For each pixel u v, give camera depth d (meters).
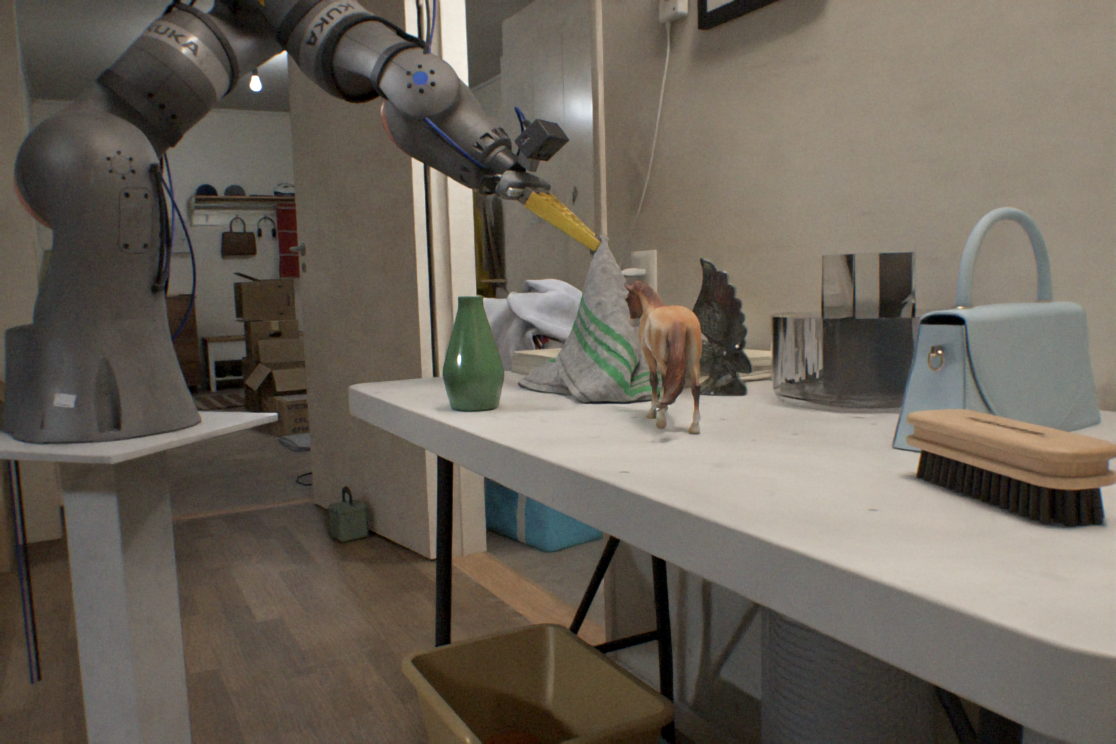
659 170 1.673
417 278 2.736
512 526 3.044
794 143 1.354
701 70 1.538
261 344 5.993
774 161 1.396
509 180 1.183
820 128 1.304
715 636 1.633
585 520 0.731
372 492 3.147
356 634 2.270
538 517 2.921
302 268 3.468
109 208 1.140
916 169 1.160
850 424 0.911
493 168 1.225
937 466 0.647
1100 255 0.956
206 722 1.827
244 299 6.035
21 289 3.110
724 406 1.060
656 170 1.682
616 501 0.685
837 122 1.274
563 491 0.762
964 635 0.412
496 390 1.082
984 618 0.403
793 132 1.354
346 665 2.087
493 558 2.850
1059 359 0.819
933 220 1.143
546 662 1.407
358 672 2.047
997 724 0.520
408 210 2.740
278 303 6.170
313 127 3.272
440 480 1.347
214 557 2.953
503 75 5.486
